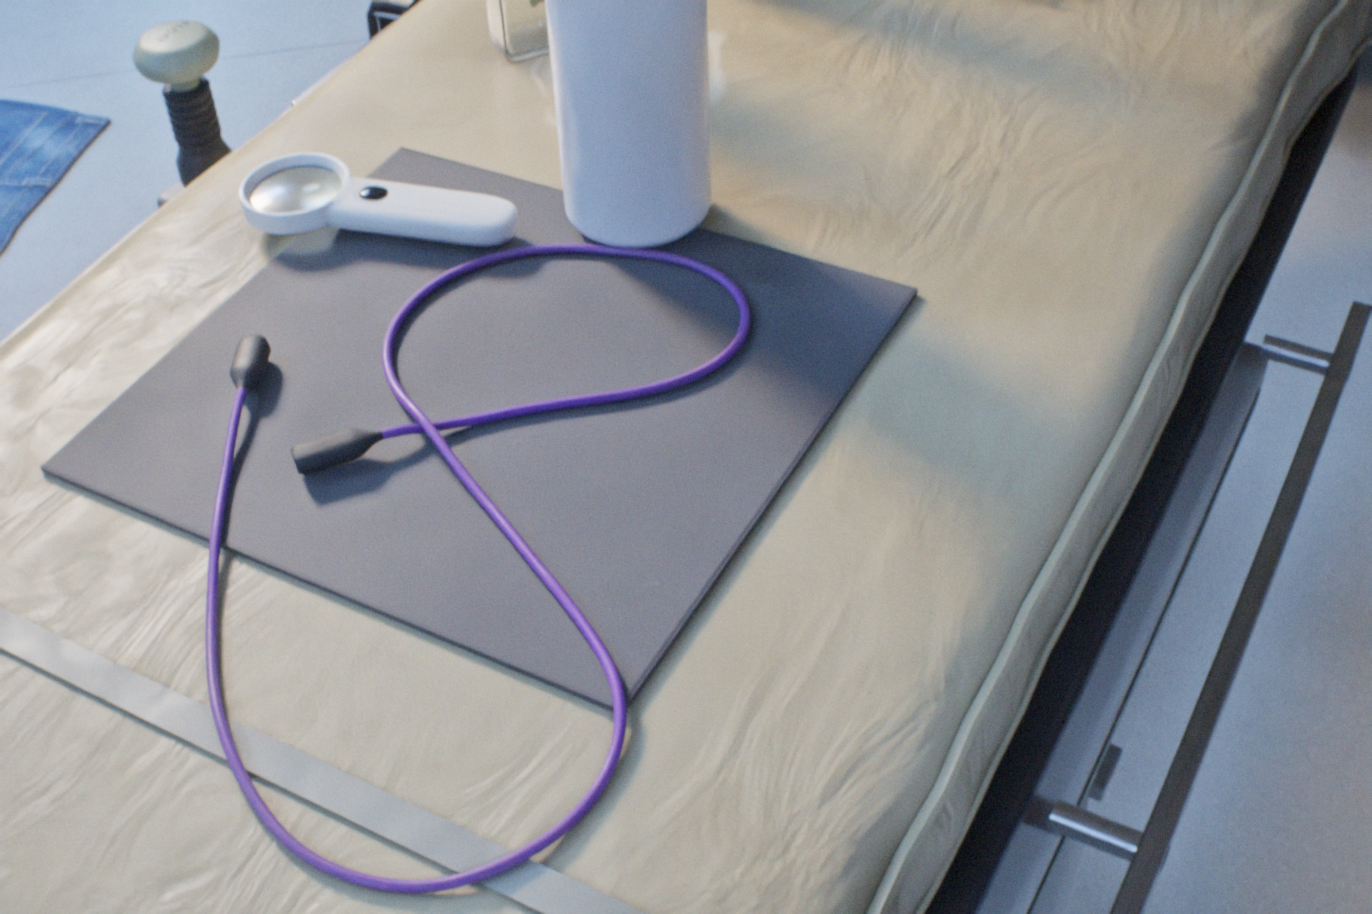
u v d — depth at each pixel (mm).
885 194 720
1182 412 719
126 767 526
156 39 834
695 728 522
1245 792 1501
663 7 614
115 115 2501
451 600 563
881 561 566
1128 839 587
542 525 585
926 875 519
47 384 667
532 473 604
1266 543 673
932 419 615
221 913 485
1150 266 674
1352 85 906
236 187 759
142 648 561
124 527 604
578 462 607
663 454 607
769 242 699
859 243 695
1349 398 1866
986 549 567
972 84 781
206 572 585
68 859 502
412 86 812
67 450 632
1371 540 1709
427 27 855
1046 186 716
